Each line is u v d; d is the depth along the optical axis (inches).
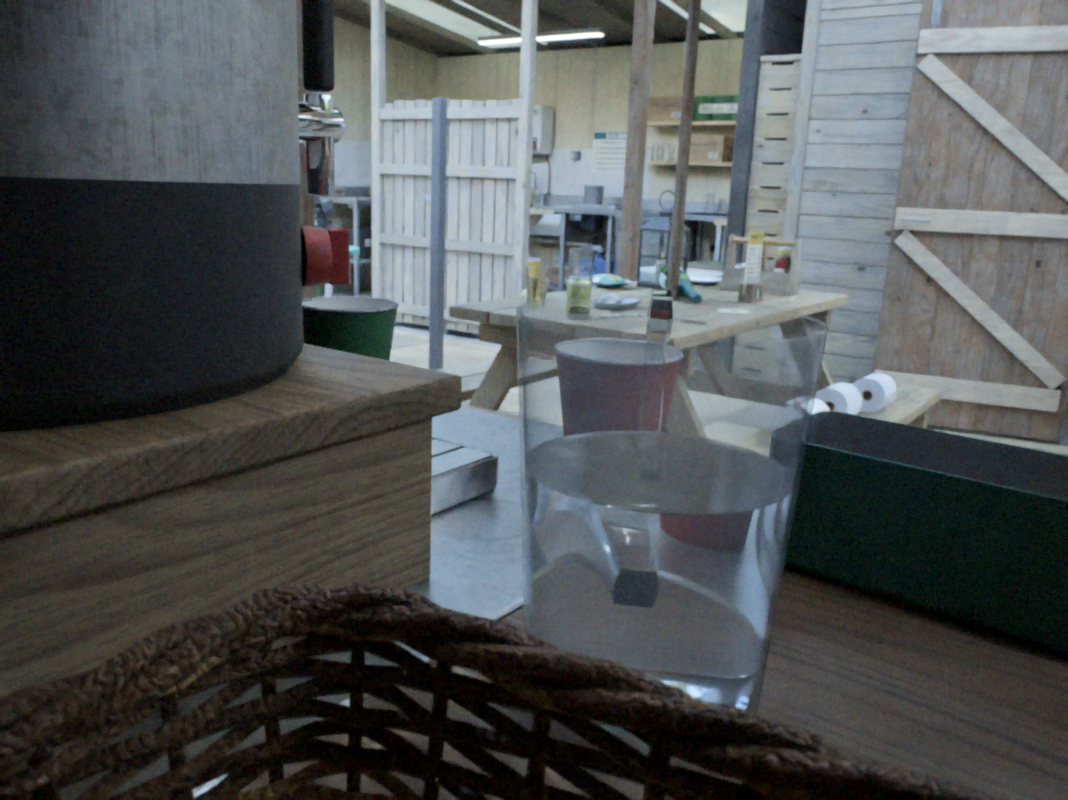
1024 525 15.49
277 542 14.19
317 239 17.11
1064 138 153.97
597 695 7.63
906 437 19.66
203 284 13.16
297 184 15.76
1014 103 155.93
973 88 157.98
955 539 16.28
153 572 12.45
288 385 15.23
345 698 13.39
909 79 169.87
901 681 14.49
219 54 12.80
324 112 19.88
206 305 13.26
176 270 12.73
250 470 13.51
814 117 181.41
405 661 8.85
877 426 20.03
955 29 156.62
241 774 8.74
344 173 327.86
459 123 237.94
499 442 26.88
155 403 12.95
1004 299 162.67
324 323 27.47
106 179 11.79
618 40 314.77
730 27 288.03
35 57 11.00
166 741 7.86
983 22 155.38
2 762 6.65
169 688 7.84
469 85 349.95
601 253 311.13
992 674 14.81
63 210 11.53
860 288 182.50
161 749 8.04
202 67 12.56
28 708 7.00
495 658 8.12
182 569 12.83
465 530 20.01
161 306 12.66
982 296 164.03
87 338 12.04
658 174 308.95
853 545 17.55
